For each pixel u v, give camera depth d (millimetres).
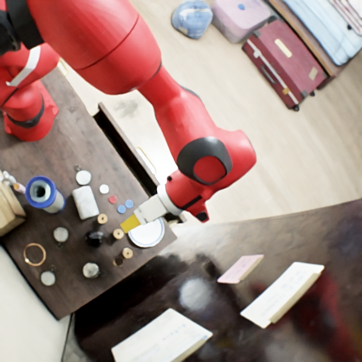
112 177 957
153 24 2118
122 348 488
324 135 2121
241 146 532
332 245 347
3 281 656
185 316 480
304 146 2057
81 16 298
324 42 1972
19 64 561
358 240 302
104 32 315
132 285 943
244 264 528
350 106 2272
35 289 825
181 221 981
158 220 931
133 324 590
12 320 531
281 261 431
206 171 509
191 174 507
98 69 345
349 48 1787
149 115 1922
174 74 2029
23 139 936
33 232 873
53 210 824
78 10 293
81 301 839
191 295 559
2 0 291
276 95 2129
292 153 2022
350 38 1777
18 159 924
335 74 1975
